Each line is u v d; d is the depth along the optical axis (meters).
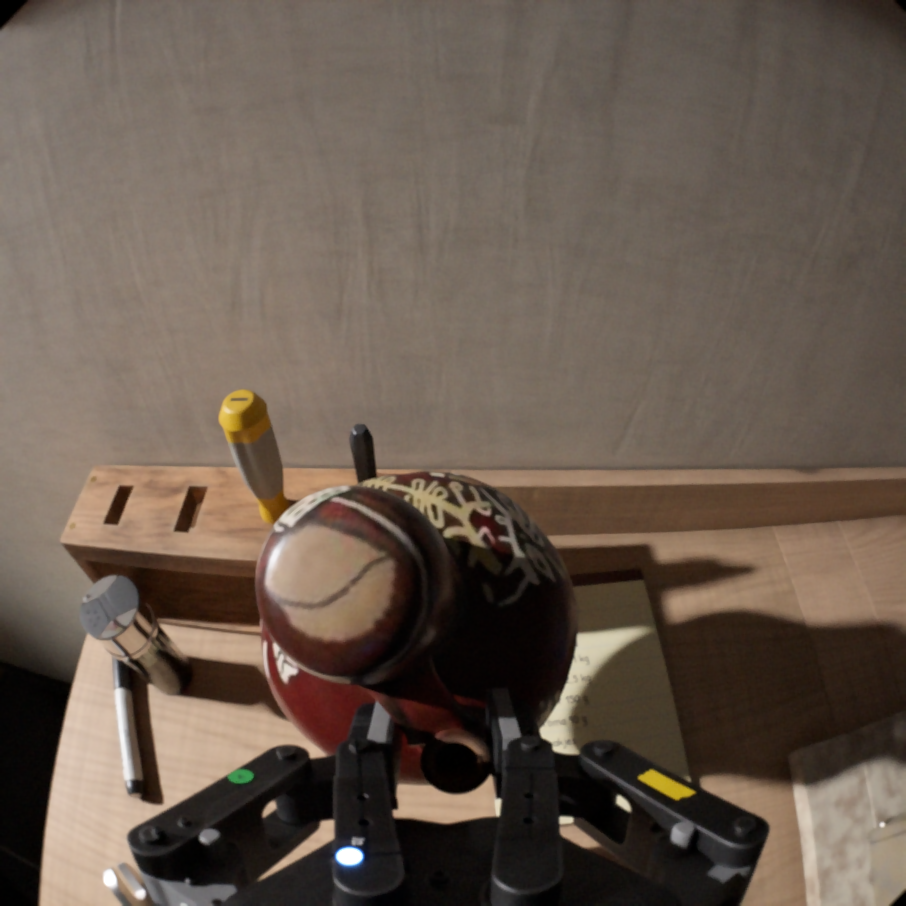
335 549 0.133
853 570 0.464
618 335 0.370
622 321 0.362
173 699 0.371
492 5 0.215
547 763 0.119
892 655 0.389
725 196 0.290
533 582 0.199
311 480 0.385
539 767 0.117
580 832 0.316
